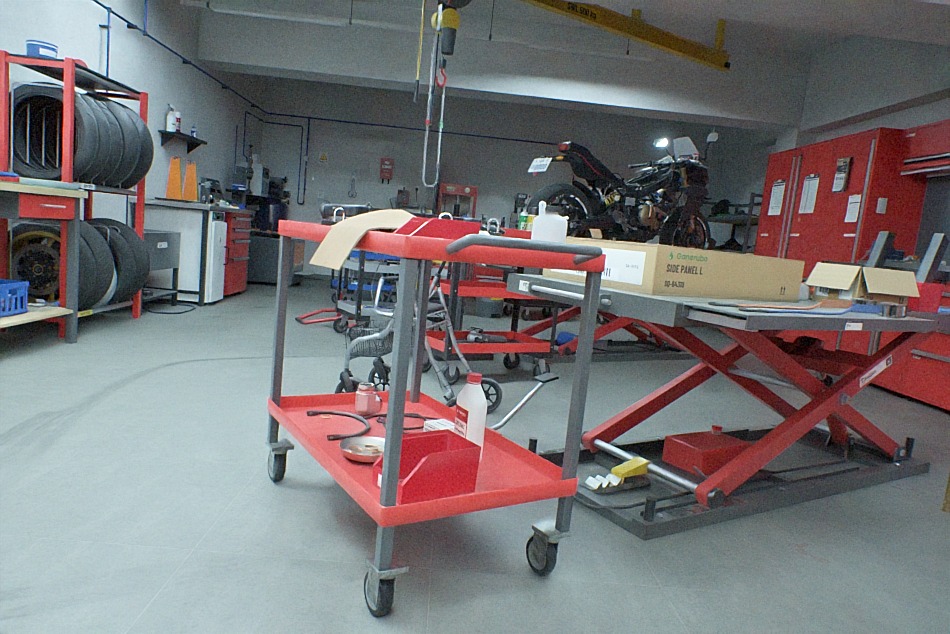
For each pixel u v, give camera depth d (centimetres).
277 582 153.0
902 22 387.5
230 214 623.8
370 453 172.2
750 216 711.0
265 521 182.8
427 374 390.9
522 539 187.7
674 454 257.3
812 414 237.9
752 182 837.2
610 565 177.5
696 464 248.4
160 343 401.9
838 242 558.9
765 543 201.6
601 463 257.6
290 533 177.3
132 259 445.7
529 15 656.3
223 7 595.3
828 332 560.9
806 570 186.3
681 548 192.2
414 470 145.7
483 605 152.1
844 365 266.0
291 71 682.5
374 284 696.5
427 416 214.4
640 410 269.8
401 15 669.1
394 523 135.9
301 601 146.4
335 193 925.3
